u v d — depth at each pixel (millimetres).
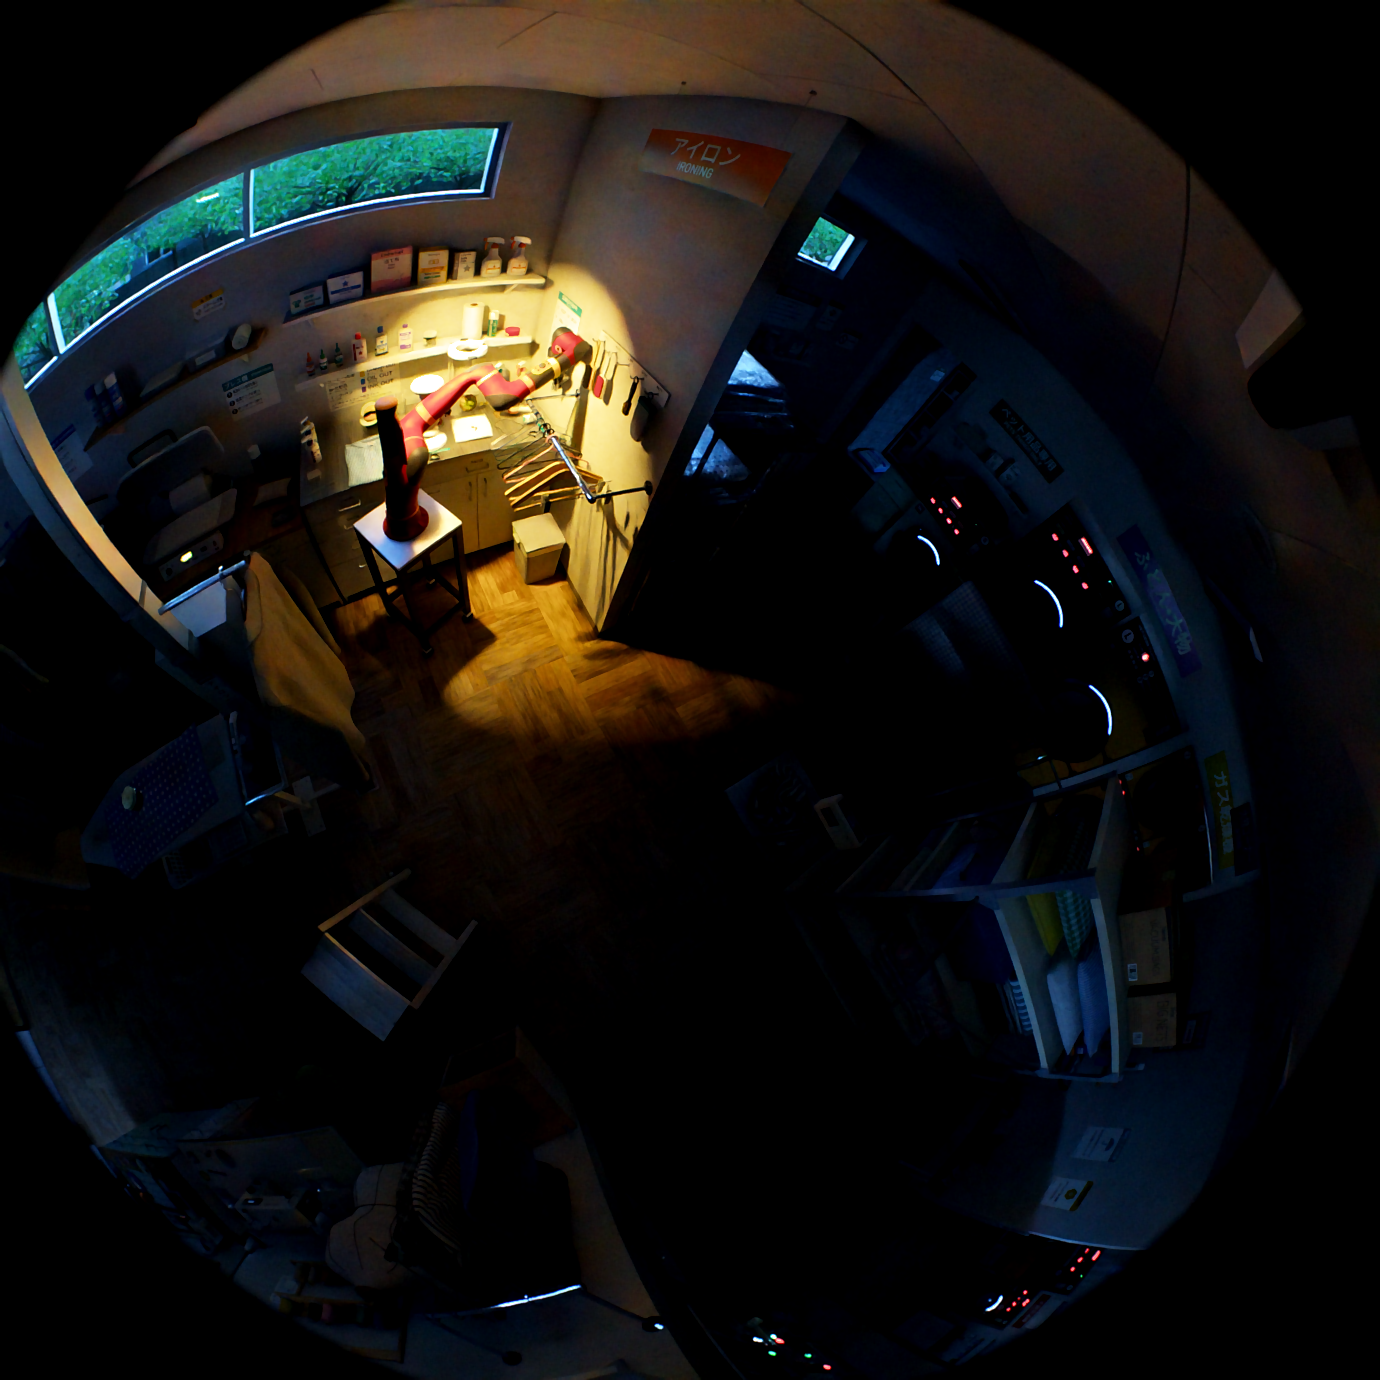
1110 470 1813
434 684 2110
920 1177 1412
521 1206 477
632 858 2113
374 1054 1248
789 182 514
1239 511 324
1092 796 2728
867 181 742
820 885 2119
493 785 2028
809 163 441
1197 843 1626
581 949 1846
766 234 663
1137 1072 840
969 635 2184
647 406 1275
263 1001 1103
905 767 2963
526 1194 539
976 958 1187
